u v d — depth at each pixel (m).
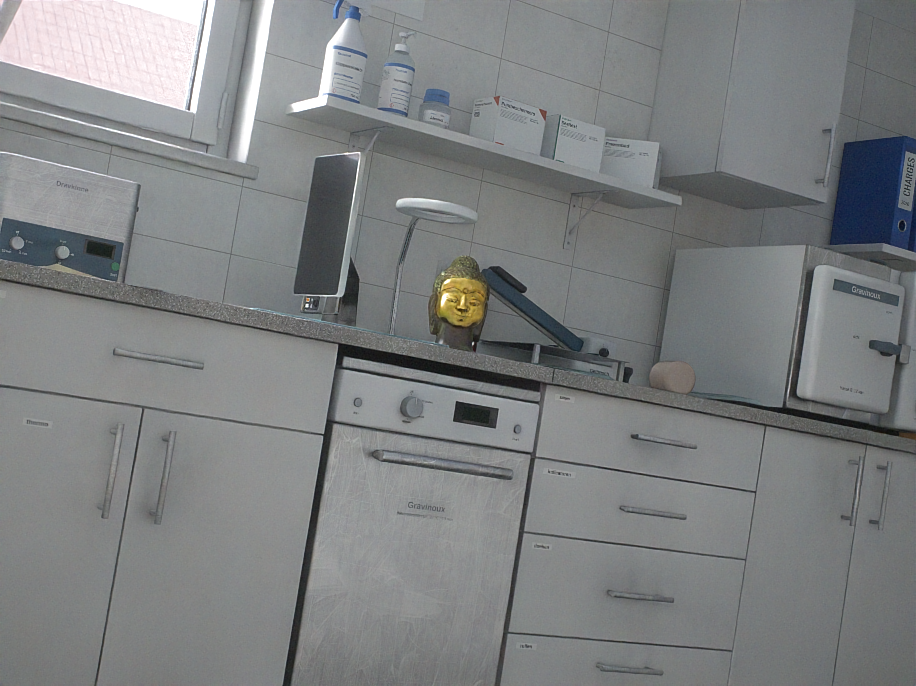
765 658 3.345
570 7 3.726
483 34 3.595
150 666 2.594
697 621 3.238
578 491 3.061
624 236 3.835
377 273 3.464
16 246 2.728
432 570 2.877
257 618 2.696
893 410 3.571
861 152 4.154
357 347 2.804
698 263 3.780
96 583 2.539
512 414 2.958
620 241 3.829
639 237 3.861
